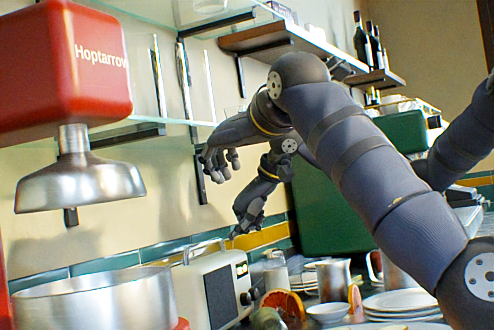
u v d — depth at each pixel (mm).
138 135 936
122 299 331
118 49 381
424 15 3584
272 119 715
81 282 412
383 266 1323
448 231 524
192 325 1114
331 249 1841
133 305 335
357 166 589
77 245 1018
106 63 367
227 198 1556
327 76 683
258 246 1690
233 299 1229
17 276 891
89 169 342
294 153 1209
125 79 383
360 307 1286
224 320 1175
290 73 668
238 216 1255
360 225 1803
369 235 1793
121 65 381
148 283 344
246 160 1701
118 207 1136
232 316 1212
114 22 383
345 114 620
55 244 972
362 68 2313
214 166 877
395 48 3657
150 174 1251
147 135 929
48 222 965
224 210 1531
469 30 3484
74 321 324
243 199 1246
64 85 337
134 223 1174
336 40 2848
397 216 548
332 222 1838
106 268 1078
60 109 340
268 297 1370
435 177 1205
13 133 370
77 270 1009
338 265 1331
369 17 3678
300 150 1202
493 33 3512
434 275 521
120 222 1135
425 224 532
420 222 535
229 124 802
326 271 1334
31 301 331
